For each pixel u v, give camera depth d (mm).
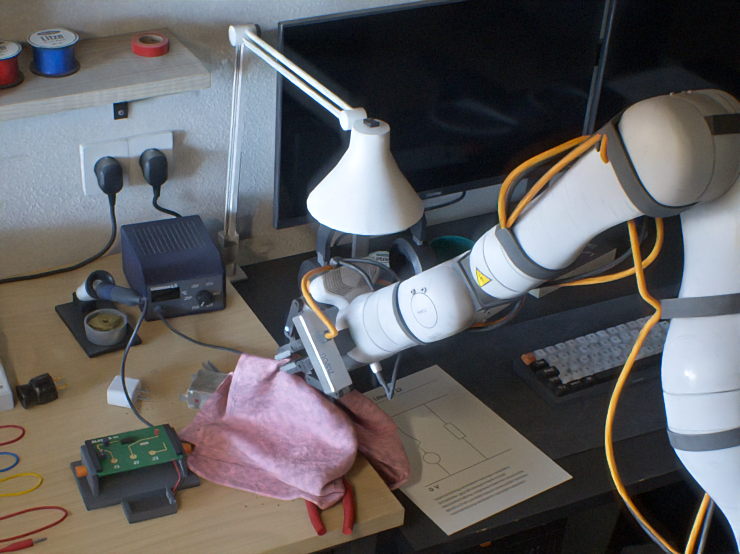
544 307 2130
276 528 1614
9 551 1564
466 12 1934
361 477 1695
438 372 1974
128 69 1814
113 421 1768
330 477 1629
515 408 1913
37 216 2021
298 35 1837
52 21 1859
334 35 1862
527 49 2019
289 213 2002
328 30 1853
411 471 1797
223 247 2123
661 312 1125
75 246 2080
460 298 1308
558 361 1955
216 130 2070
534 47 2023
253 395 1673
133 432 1676
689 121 1042
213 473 1681
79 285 2027
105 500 1628
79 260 2097
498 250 1240
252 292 2137
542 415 1902
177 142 2053
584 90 2113
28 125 1931
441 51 1954
